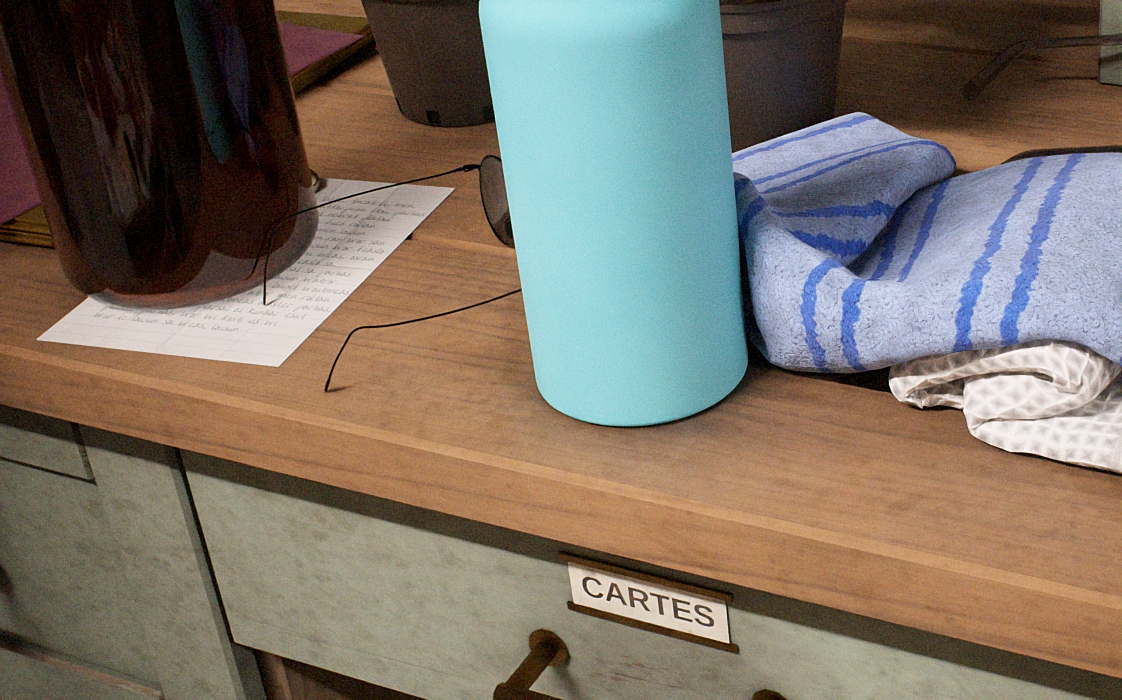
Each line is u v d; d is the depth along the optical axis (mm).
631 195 634
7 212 867
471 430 693
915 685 678
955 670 665
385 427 699
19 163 920
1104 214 681
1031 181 742
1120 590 582
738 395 703
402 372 736
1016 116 927
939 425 675
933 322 642
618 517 660
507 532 737
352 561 793
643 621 727
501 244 834
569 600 742
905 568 610
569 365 678
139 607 888
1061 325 626
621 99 615
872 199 760
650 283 654
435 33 925
